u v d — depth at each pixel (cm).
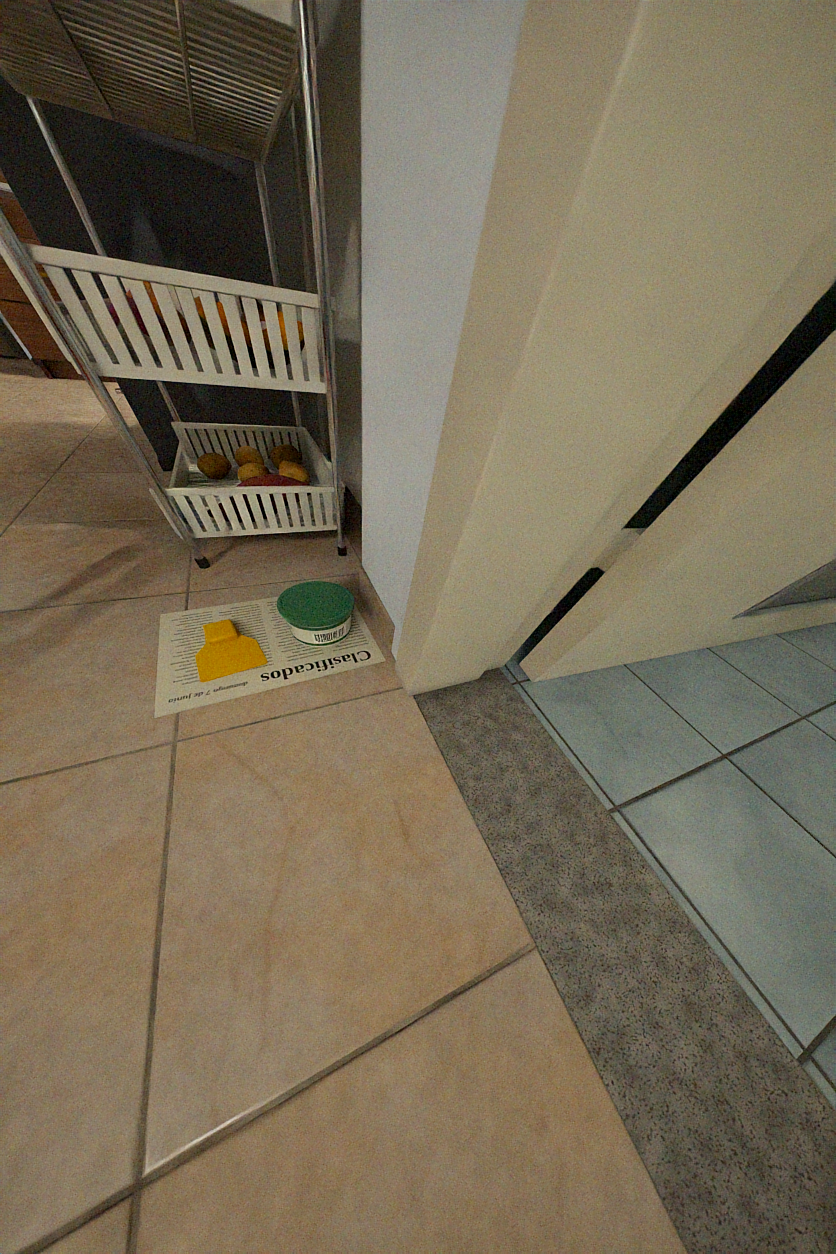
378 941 24.7
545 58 8.5
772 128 8.8
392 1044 21.3
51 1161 17.2
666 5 6.7
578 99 8.1
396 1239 16.8
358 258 36.3
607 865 30.2
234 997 21.9
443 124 13.2
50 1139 17.6
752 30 7.3
